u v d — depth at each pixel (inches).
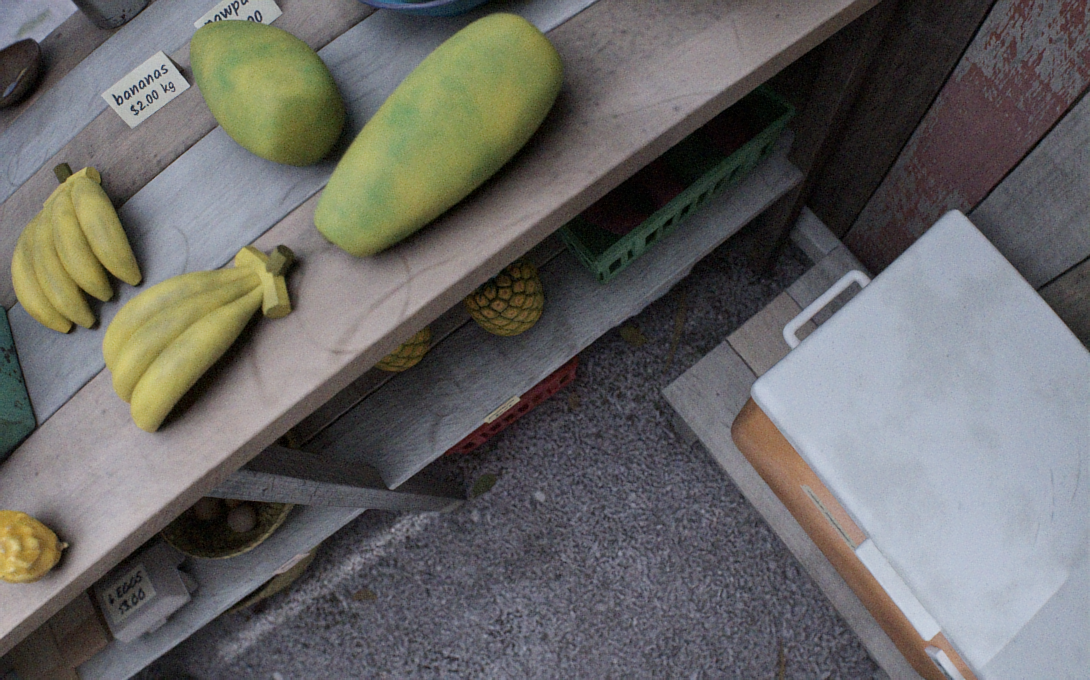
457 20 21.83
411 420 37.66
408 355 35.84
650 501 51.12
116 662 35.66
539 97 17.09
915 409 26.77
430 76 16.30
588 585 49.82
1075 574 23.08
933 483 25.64
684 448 51.97
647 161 20.11
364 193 16.74
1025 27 22.37
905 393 27.07
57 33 26.75
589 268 37.63
